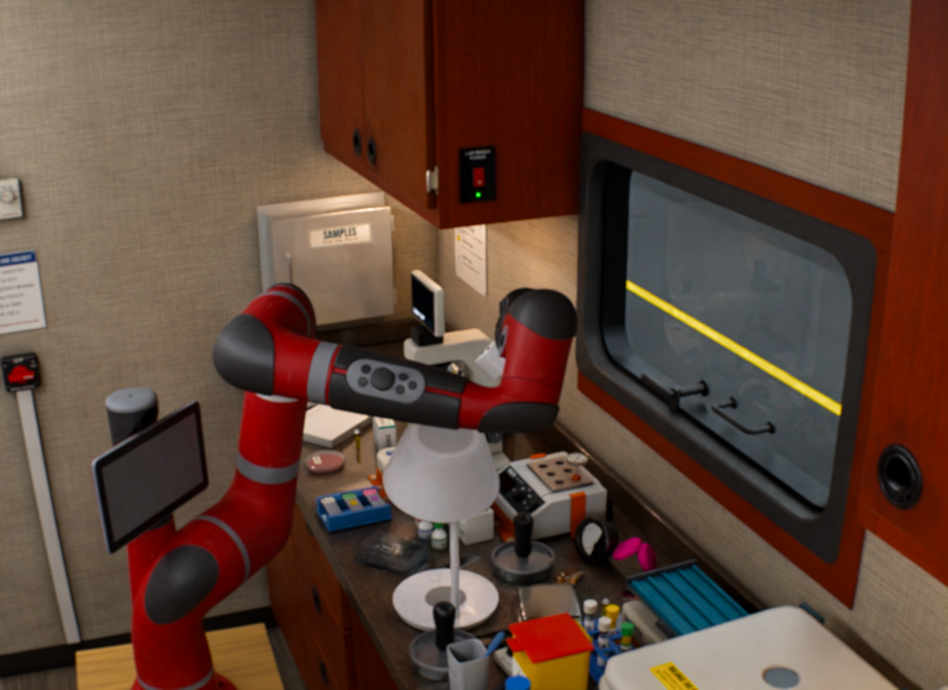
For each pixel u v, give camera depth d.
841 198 1.541
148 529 1.724
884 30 1.402
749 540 1.906
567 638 1.596
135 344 2.979
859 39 1.453
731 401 2.048
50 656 3.186
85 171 2.774
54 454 2.992
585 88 2.226
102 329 2.930
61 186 2.762
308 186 3.016
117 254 2.879
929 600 1.480
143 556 1.745
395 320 3.249
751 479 1.874
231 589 1.769
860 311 1.535
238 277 3.028
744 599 1.907
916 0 0.909
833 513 1.657
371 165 2.524
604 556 2.095
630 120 2.080
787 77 1.618
